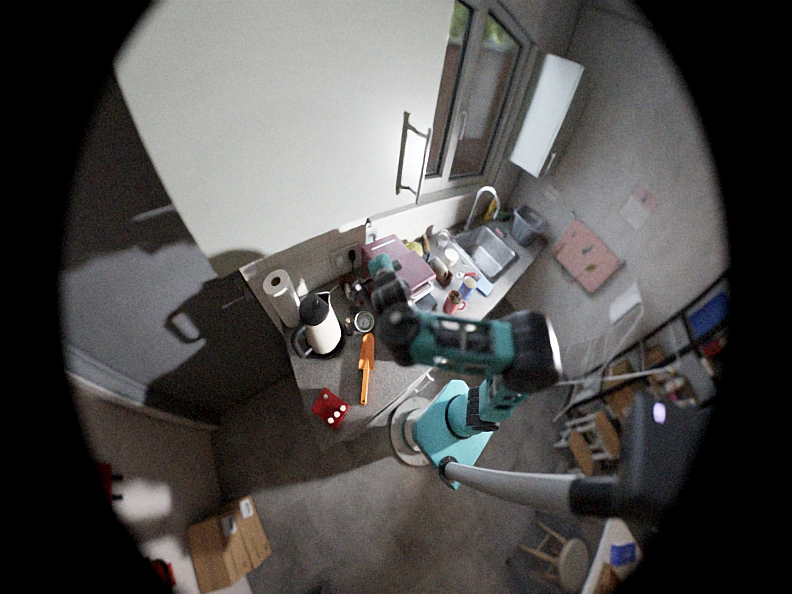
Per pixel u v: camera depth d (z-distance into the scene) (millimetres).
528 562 718
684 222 496
